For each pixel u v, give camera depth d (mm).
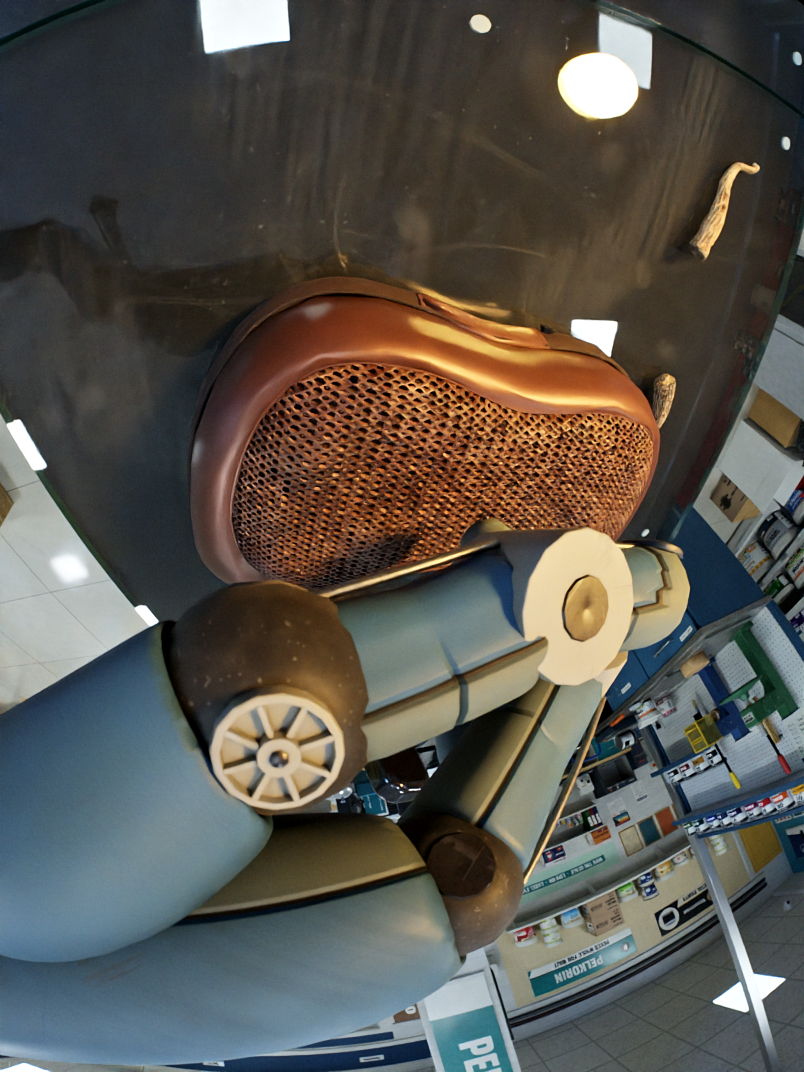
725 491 2125
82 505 251
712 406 314
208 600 58
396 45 104
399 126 138
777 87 94
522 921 3720
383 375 148
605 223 186
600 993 2829
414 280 202
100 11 56
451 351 159
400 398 153
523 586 65
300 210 162
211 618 53
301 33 93
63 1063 1529
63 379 187
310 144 138
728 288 224
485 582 68
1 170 93
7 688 2107
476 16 92
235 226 160
